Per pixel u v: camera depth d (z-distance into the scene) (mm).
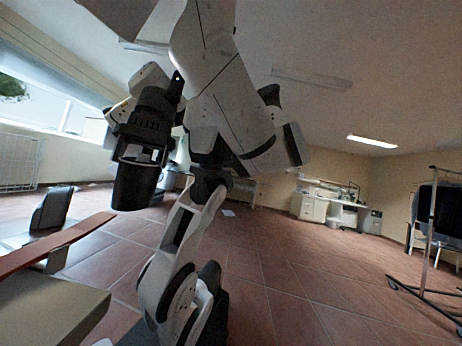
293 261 1319
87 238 1015
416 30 839
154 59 1638
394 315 884
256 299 816
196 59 82
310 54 1184
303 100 1855
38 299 99
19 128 1465
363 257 1730
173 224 377
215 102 101
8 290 98
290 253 1464
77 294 110
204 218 354
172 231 378
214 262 705
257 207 3448
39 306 95
